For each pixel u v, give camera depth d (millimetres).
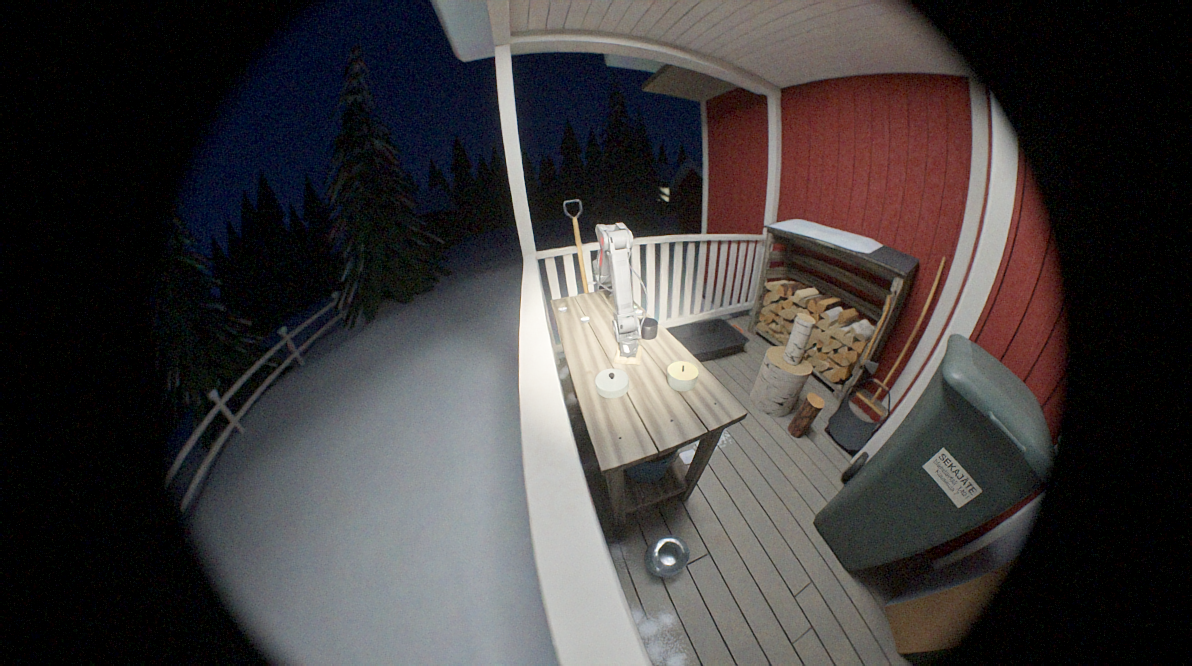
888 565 362
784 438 1174
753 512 870
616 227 711
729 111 1702
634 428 566
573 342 916
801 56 542
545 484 257
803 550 638
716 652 391
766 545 720
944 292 565
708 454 725
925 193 486
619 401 646
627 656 99
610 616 133
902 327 942
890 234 862
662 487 878
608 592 153
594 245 1566
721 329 2158
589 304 1207
